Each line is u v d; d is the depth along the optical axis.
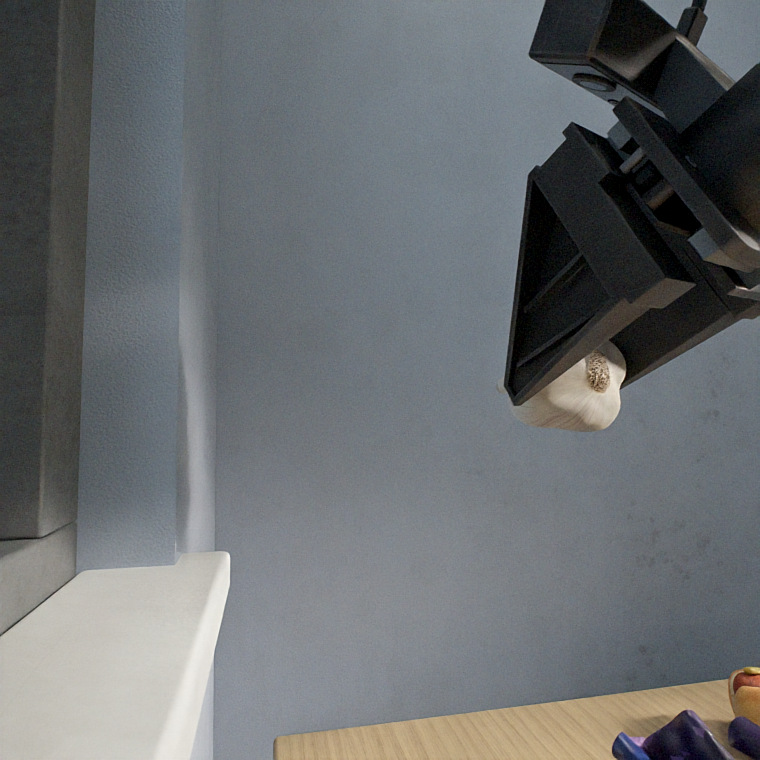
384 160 0.547
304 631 0.493
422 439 0.530
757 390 0.612
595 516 0.560
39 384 0.226
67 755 0.115
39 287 0.230
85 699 0.139
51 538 0.232
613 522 0.563
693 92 0.212
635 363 0.281
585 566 0.553
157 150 0.288
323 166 0.534
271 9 0.537
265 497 0.496
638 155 0.192
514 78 0.585
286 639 0.489
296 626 0.492
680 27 0.238
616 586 0.558
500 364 0.553
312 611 0.496
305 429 0.509
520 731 0.405
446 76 0.569
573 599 0.547
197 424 0.361
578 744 0.388
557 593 0.544
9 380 0.224
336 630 0.499
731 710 0.429
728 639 0.578
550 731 0.405
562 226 0.228
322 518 0.505
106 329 0.276
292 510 0.500
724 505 0.591
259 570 0.490
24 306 0.228
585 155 0.196
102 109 0.284
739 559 0.589
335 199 0.533
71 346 0.255
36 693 0.142
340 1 0.552
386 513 0.517
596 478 0.563
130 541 0.269
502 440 0.546
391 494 0.519
